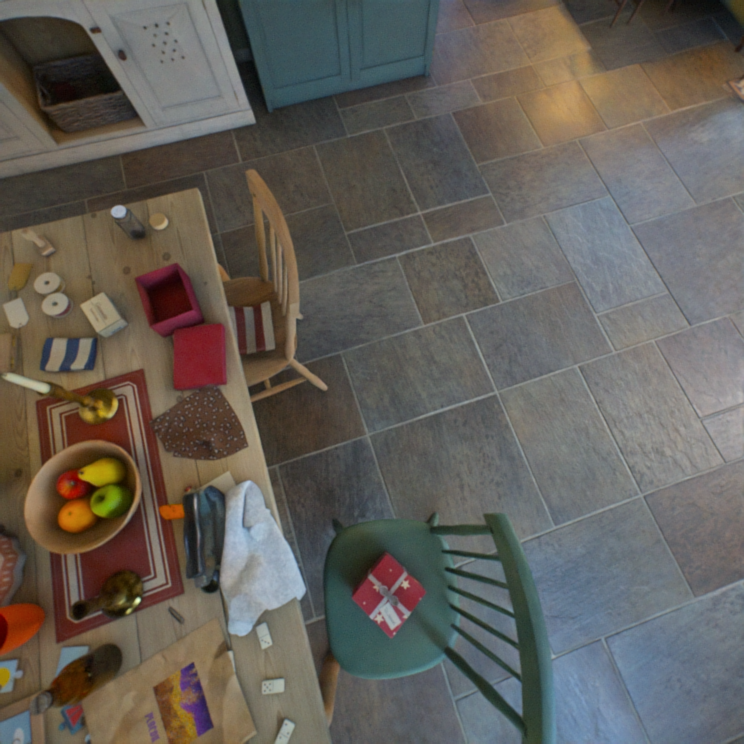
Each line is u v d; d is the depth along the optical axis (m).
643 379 1.976
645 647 1.634
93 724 0.903
